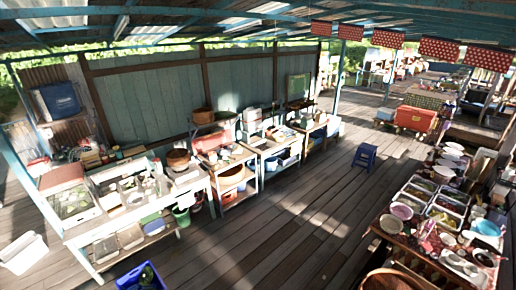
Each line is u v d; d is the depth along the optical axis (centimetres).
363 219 291.1
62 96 335.4
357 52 1879.3
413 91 736.6
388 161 429.5
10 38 238.9
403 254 210.4
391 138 529.9
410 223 227.0
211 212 289.0
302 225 286.0
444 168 288.4
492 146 524.2
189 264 232.1
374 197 331.9
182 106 274.3
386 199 326.5
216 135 307.4
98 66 194.6
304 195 340.4
